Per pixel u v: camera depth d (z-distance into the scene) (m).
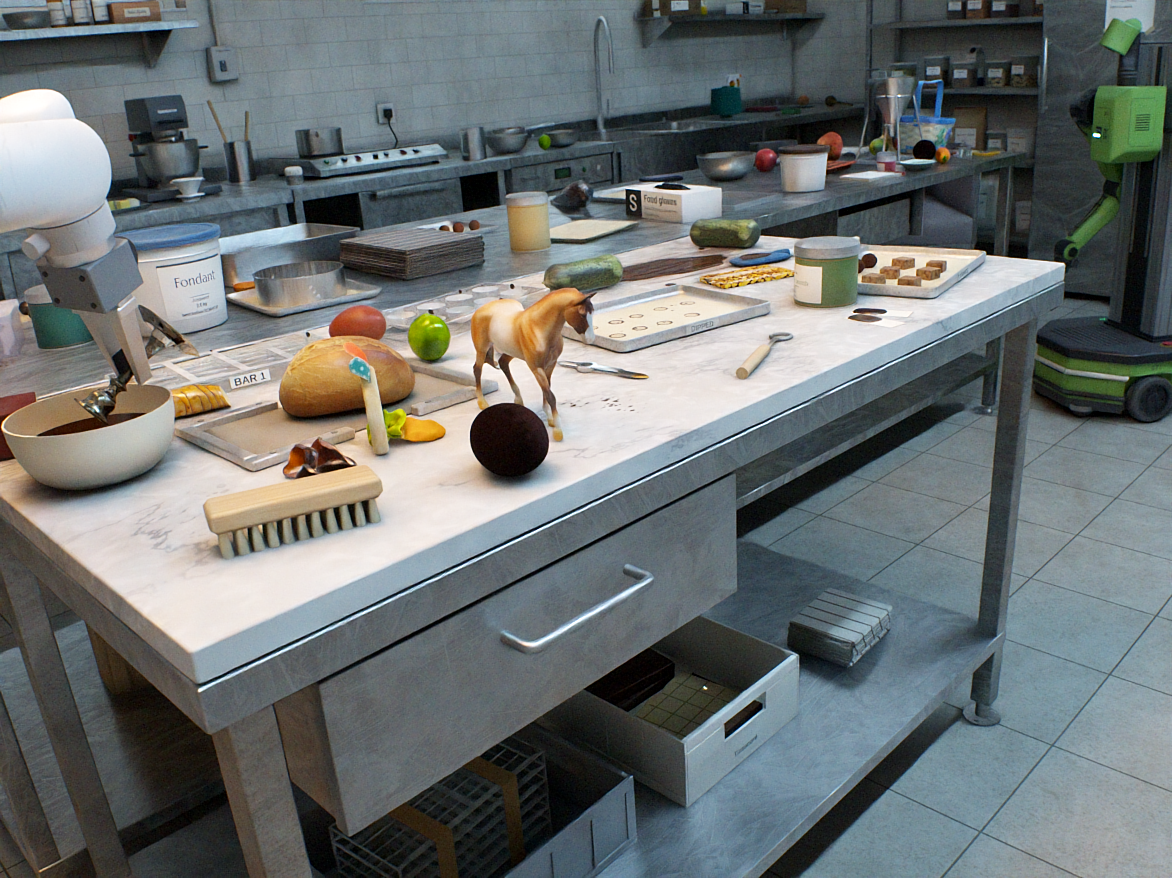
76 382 1.334
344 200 3.773
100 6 3.380
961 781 1.800
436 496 0.899
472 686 0.880
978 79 5.537
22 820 1.412
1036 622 2.270
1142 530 2.645
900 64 5.636
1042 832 1.663
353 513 0.859
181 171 3.427
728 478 1.087
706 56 5.865
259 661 0.720
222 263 1.862
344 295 1.726
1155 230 3.290
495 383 1.178
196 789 1.609
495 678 0.898
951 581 2.468
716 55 5.925
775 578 2.133
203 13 3.804
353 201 3.733
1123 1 4.345
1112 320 3.583
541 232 2.034
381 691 0.808
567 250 2.031
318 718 0.784
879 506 2.891
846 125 6.330
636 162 4.669
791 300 1.508
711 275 1.669
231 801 0.799
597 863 1.386
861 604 1.909
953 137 5.639
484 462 0.909
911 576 2.504
